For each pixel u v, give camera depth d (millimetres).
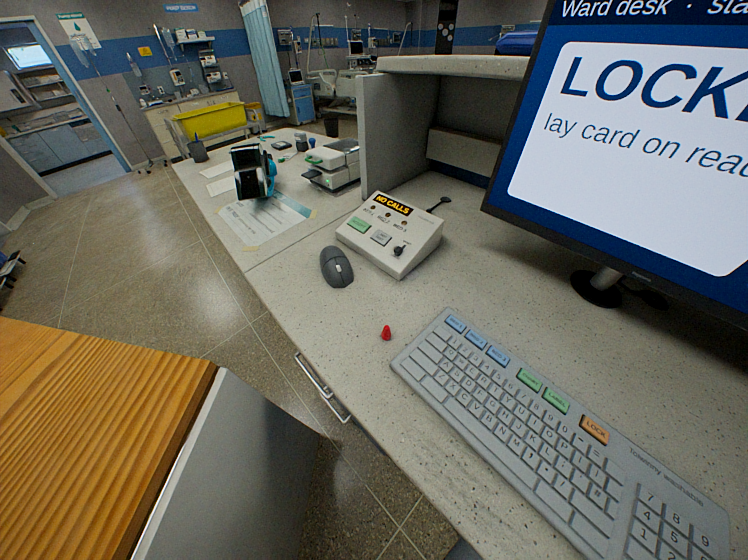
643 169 226
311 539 617
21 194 2626
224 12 3269
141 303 1366
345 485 721
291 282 468
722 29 148
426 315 396
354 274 475
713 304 220
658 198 226
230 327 1222
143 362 303
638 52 191
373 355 349
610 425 247
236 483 323
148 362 303
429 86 616
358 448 805
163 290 1444
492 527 197
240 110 1570
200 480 251
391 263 454
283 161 984
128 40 2702
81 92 2624
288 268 498
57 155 4113
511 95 529
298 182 813
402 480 723
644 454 213
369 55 4816
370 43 5145
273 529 440
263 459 412
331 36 4663
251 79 4090
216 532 270
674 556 154
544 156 299
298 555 589
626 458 214
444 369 311
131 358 307
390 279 461
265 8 2960
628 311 363
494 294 417
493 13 4505
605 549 165
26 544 160
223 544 282
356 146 796
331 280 447
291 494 550
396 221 507
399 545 599
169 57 3110
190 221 2086
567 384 290
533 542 185
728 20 144
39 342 327
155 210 2329
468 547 305
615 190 254
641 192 236
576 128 258
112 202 2623
